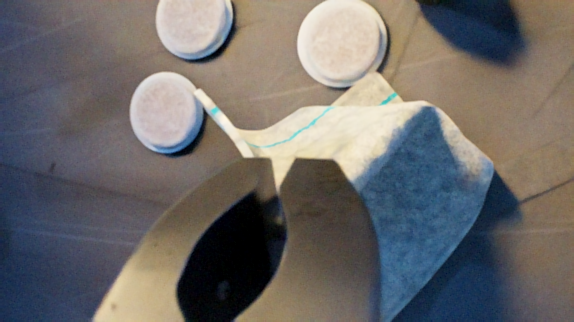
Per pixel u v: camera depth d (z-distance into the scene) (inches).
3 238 15.30
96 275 14.56
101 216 14.35
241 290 5.39
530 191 11.49
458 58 11.65
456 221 11.53
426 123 10.37
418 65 11.89
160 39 13.43
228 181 5.21
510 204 11.62
